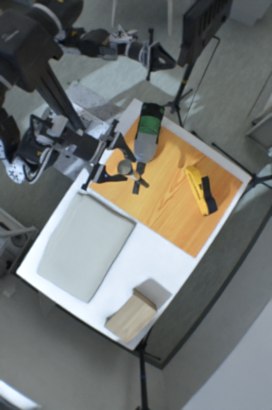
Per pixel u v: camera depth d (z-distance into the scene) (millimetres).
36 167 579
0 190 1674
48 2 474
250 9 1548
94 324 950
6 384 727
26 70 512
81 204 954
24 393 739
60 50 571
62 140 484
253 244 1588
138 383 1263
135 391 1174
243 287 1384
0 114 527
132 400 1086
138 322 871
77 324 1524
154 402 1156
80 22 1721
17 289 1450
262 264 1348
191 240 958
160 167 969
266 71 1702
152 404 1130
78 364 1144
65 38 647
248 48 1710
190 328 1629
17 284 1504
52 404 798
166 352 1628
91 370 1156
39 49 500
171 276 957
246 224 1660
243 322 1164
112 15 1581
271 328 513
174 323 1636
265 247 1429
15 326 1119
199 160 969
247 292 1312
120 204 964
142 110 741
